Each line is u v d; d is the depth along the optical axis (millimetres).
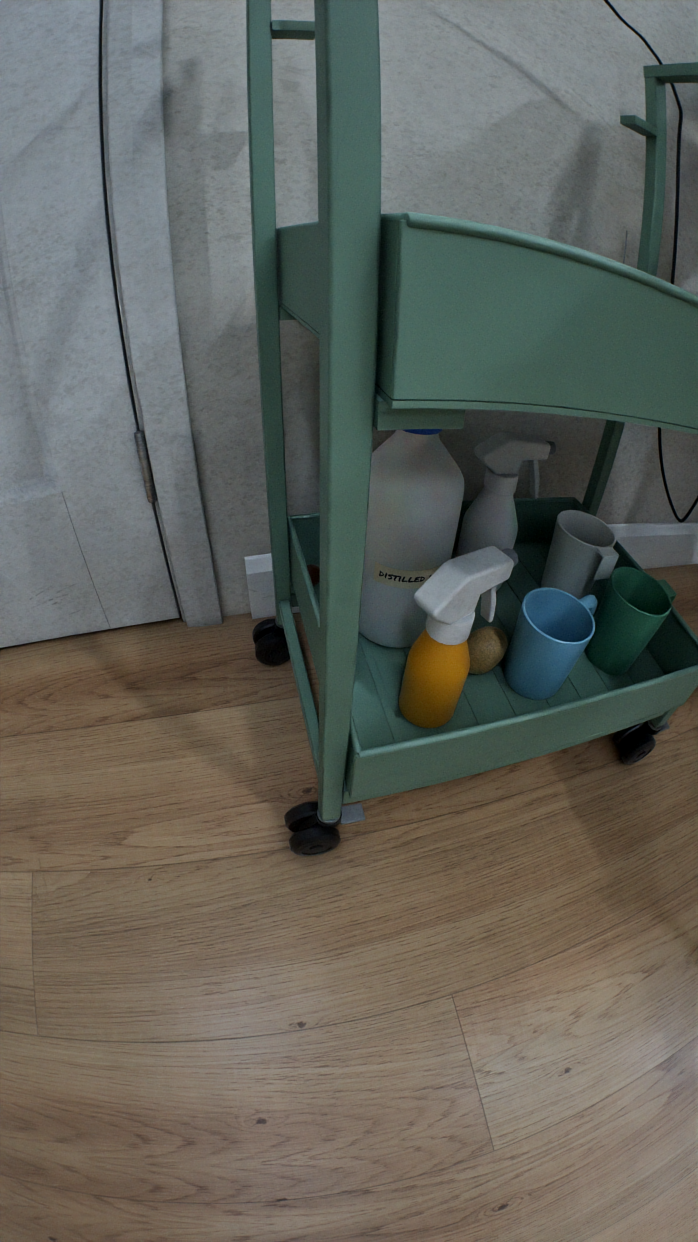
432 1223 184
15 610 619
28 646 674
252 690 617
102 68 165
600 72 163
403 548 398
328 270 129
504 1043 322
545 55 164
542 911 413
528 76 196
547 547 609
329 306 139
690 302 125
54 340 384
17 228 280
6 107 165
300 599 510
